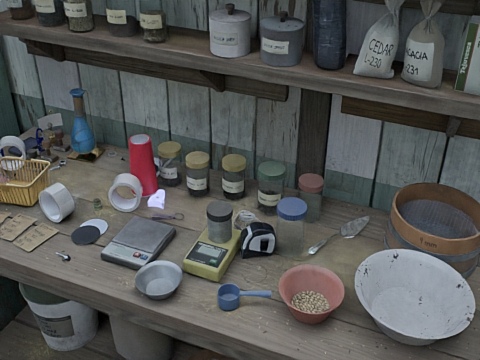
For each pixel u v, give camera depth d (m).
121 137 1.874
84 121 1.724
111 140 1.899
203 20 1.539
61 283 1.310
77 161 1.760
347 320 1.212
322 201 1.605
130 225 1.432
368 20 1.365
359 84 1.210
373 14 1.353
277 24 1.295
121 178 1.500
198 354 1.835
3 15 1.627
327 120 1.546
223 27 1.323
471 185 1.473
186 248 1.407
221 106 1.657
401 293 1.284
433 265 1.275
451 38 1.310
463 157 1.444
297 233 1.472
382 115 1.437
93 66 1.770
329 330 1.186
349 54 1.411
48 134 1.911
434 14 1.169
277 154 1.664
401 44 1.362
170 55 1.361
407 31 1.341
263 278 1.320
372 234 1.478
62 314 1.778
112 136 1.888
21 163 1.605
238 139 1.692
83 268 1.332
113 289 1.274
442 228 1.487
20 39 1.565
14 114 1.962
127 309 1.259
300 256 1.392
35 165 1.695
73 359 1.867
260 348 1.146
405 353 1.138
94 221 1.487
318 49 1.291
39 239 1.412
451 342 1.167
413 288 1.295
